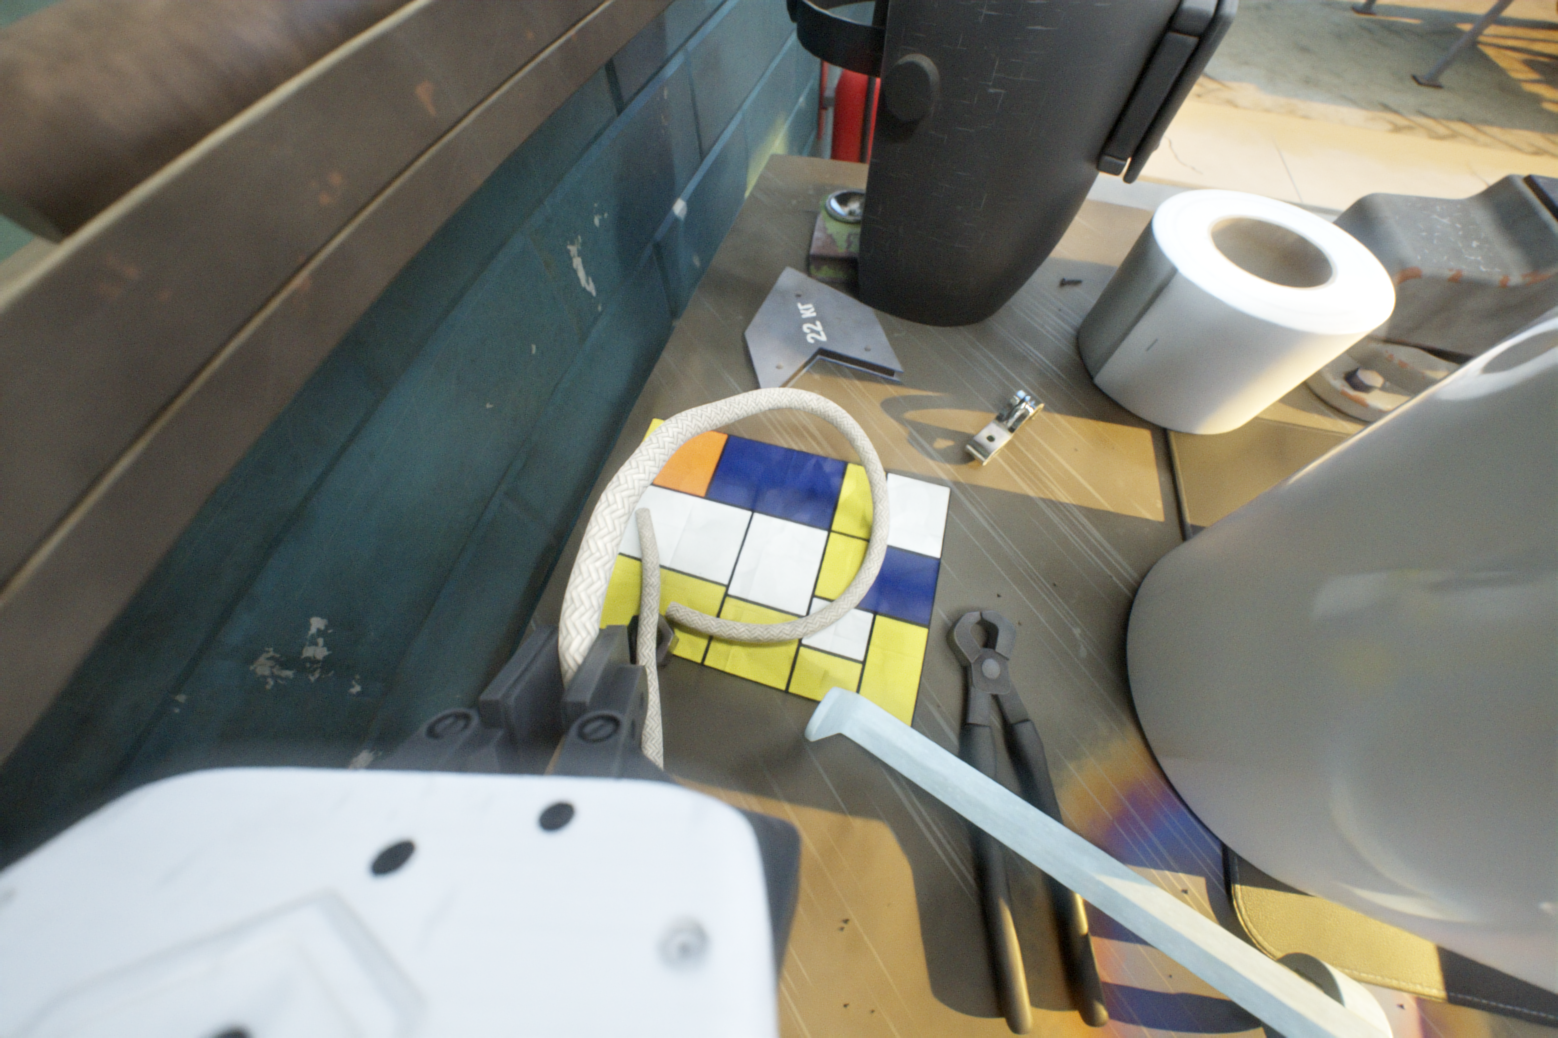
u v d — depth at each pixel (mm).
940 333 398
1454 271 270
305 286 70
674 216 423
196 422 61
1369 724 137
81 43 58
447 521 259
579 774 83
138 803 56
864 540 320
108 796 137
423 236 88
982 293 350
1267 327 252
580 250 311
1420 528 127
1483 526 111
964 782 239
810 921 230
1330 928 206
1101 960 212
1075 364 376
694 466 353
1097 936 217
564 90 111
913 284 358
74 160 59
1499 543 107
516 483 312
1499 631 106
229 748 169
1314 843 168
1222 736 197
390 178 78
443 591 271
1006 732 263
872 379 380
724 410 208
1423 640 122
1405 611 127
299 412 170
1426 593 122
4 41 54
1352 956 200
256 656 174
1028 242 306
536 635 129
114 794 138
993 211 285
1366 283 257
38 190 58
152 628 139
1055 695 269
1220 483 317
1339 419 338
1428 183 1779
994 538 315
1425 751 123
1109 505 319
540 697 118
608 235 337
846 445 354
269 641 177
